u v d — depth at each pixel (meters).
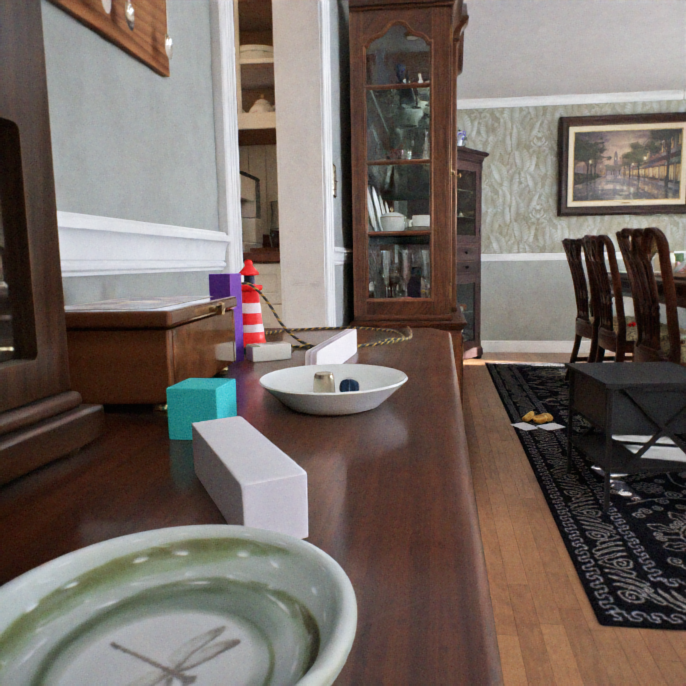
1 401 0.279
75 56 0.624
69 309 0.415
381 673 0.152
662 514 1.998
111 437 0.364
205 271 0.972
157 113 0.805
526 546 1.799
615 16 3.501
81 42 0.634
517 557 1.733
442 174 2.245
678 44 3.976
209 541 0.184
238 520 0.223
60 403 0.315
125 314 0.397
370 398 0.395
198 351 0.463
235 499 0.224
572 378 2.324
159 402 0.405
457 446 0.337
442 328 2.278
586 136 5.237
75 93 0.624
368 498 0.265
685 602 1.488
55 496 0.272
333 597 0.150
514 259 5.447
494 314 5.541
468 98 5.235
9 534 0.234
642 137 5.184
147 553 0.179
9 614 0.149
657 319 2.610
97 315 0.397
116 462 0.318
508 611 1.468
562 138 5.229
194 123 0.927
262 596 0.169
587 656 1.299
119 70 0.710
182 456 0.326
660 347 2.621
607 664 1.272
